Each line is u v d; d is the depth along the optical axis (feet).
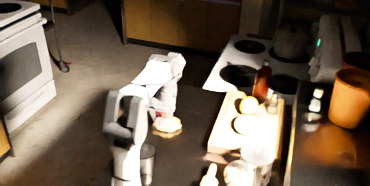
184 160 4.387
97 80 11.771
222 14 12.293
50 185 7.852
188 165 4.315
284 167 4.344
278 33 6.856
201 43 13.125
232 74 6.209
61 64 11.918
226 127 4.754
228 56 6.900
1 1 9.163
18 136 9.221
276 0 12.228
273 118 4.966
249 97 4.979
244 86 5.924
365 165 3.730
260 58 6.875
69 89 11.238
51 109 10.288
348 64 4.456
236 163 3.889
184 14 12.737
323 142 4.027
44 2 16.757
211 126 4.990
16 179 7.966
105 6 18.029
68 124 9.720
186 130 4.894
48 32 14.989
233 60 6.762
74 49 13.692
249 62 6.714
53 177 8.056
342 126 4.276
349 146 3.984
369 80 4.246
